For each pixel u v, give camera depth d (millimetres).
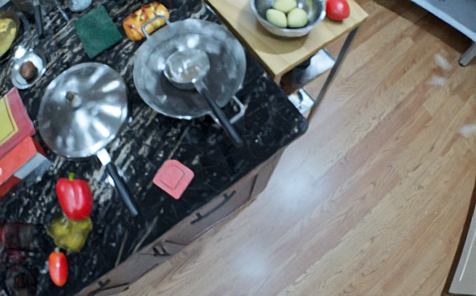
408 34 1960
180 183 722
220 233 1580
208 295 1490
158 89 762
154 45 758
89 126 713
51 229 681
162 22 829
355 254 1558
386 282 1514
